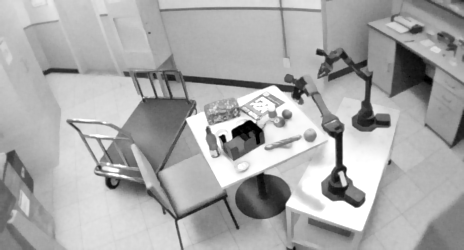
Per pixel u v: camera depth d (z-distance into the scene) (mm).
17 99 2840
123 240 2563
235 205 2669
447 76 2351
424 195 2317
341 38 3440
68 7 4377
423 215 2184
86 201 2961
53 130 3661
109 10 3454
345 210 1765
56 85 4992
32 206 2427
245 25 3354
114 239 2581
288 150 2013
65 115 4216
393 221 2227
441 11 2733
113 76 4765
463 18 2479
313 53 3240
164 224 2635
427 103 3121
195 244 2443
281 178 2784
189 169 2403
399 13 3155
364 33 3523
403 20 2931
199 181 2298
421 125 2905
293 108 2306
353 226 1674
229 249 2362
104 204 2900
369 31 3186
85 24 4472
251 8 3192
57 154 3497
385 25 3052
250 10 3212
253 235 2420
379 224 2242
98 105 4229
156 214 2728
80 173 3278
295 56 3354
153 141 3008
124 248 2500
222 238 2447
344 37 3447
